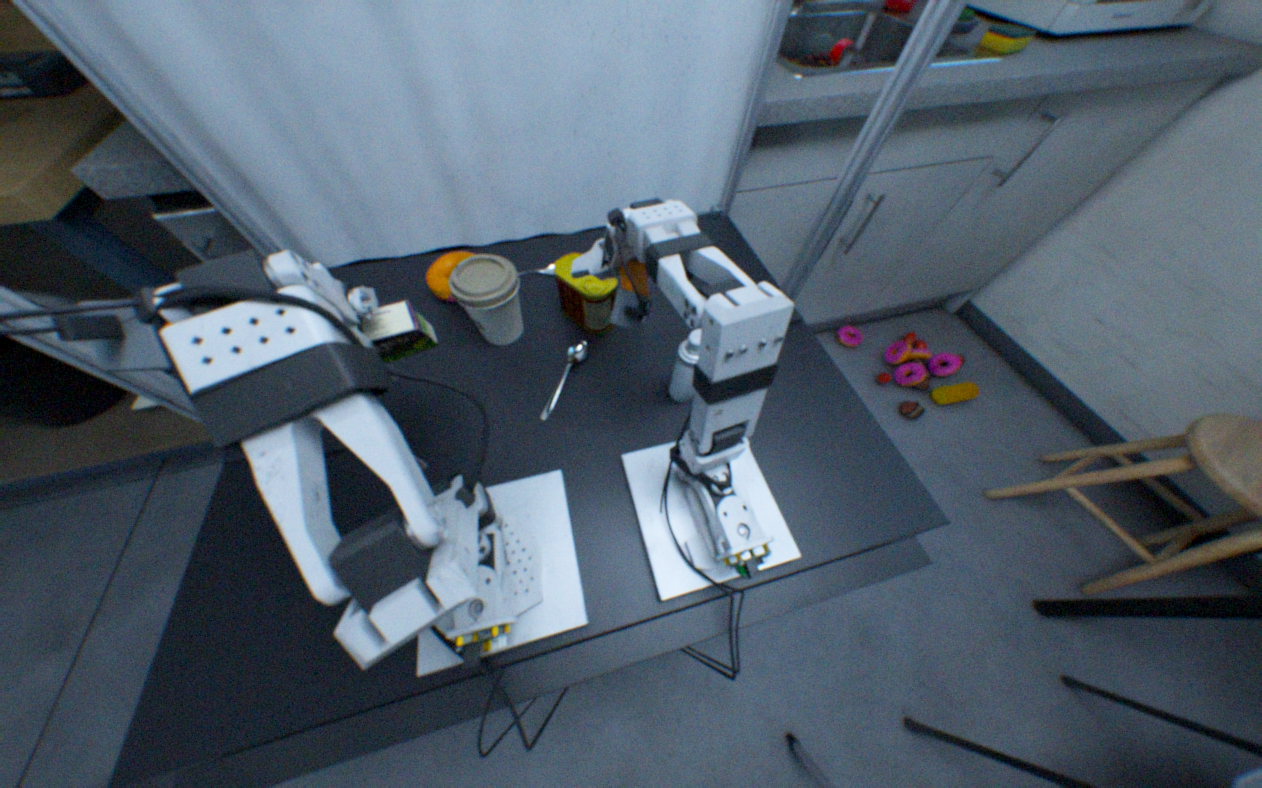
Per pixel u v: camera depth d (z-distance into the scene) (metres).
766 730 0.854
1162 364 1.094
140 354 0.180
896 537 0.398
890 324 1.581
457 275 0.459
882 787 0.805
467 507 0.229
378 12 0.410
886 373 1.382
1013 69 0.736
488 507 0.298
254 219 0.546
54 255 1.036
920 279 1.315
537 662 0.336
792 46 0.985
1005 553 1.075
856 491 0.426
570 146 0.569
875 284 1.264
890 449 0.456
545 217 0.666
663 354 0.535
